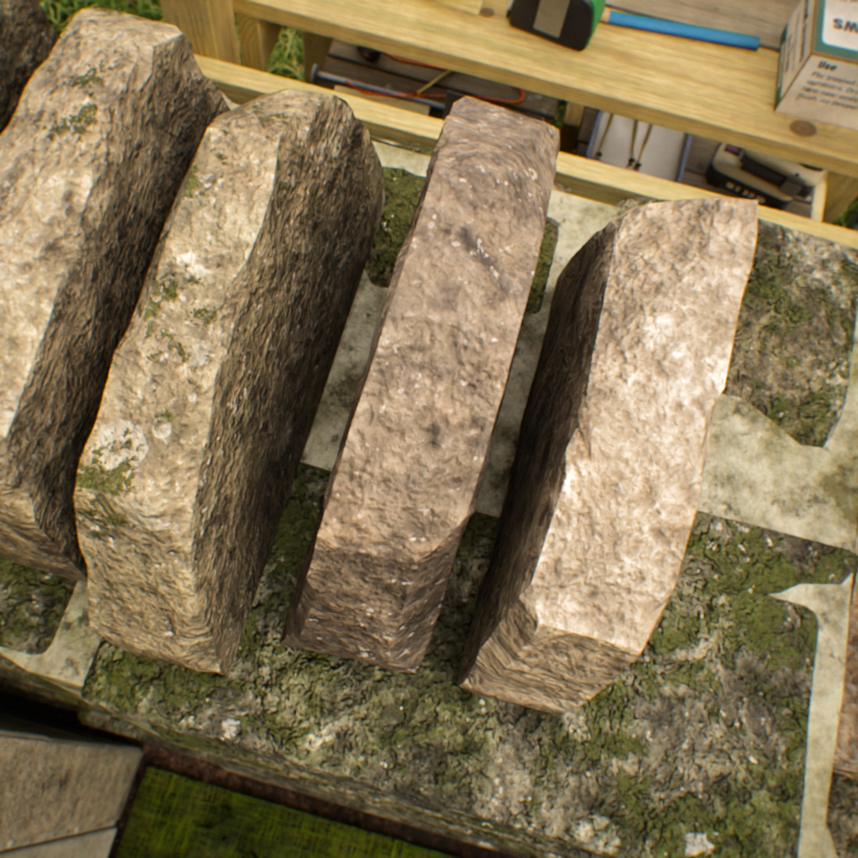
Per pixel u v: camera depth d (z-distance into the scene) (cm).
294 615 46.8
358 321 60.1
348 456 37.5
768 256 63.1
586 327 41.9
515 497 49.6
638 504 36.6
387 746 51.1
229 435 42.6
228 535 45.0
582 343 41.7
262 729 51.0
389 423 36.9
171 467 39.4
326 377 57.4
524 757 51.4
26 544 46.4
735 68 85.9
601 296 40.9
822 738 53.0
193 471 40.0
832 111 82.9
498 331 36.1
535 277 61.5
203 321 39.5
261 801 125.1
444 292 35.9
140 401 39.2
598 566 36.8
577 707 52.4
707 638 54.2
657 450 36.6
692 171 127.9
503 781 50.9
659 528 36.6
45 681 71.8
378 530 38.5
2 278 37.5
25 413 38.9
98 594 44.6
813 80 80.2
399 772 50.7
